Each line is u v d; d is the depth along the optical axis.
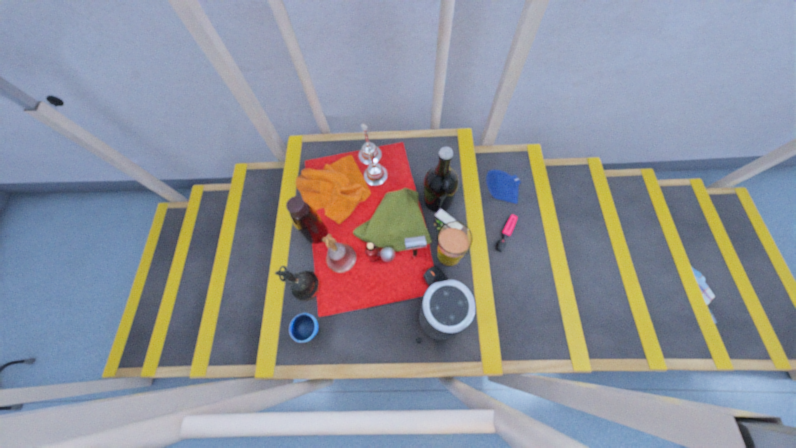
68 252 1.631
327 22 0.897
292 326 0.806
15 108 1.204
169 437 0.348
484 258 0.900
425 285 0.873
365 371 0.804
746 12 0.913
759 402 1.269
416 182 1.002
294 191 1.009
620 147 1.466
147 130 1.309
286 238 0.948
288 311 0.866
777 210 1.560
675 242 1.208
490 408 0.380
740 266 1.266
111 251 1.624
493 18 0.895
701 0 0.876
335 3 0.850
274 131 1.122
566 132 1.359
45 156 1.473
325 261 0.911
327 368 0.810
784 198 1.582
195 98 1.151
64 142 1.381
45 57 1.007
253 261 1.087
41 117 1.019
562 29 0.931
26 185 1.700
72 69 1.045
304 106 1.194
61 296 1.546
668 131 1.370
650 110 1.249
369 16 0.883
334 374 0.804
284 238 0.949
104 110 1.207
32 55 1.001
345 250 0.854
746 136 1.421
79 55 0.998
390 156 1.038
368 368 0.806
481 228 0.935
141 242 1.636
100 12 0.878
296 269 0.910
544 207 1.063
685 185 1.407
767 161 1.335
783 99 1.225
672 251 1.195
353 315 0.855
